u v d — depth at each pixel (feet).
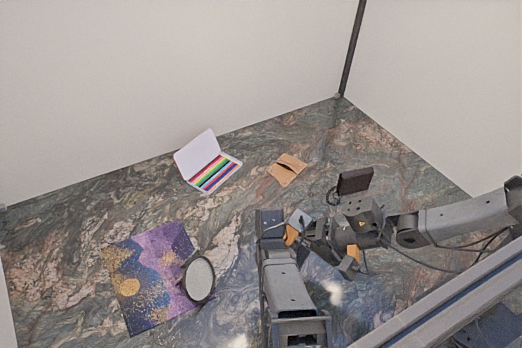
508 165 3.948
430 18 4.115
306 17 4.501
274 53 4.586
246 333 3.265
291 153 4.787
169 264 3.656
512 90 3.671
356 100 5.468
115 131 4.143
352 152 4.850
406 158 4.819
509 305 3.560
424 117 4.600
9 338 3.010
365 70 5.135
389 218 3.085
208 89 4.417
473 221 2.603
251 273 3.639
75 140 3.973
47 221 3.940
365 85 5.225
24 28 3.135
